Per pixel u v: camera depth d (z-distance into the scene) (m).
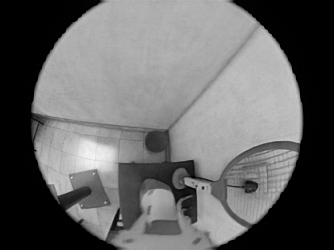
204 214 0.254
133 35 0.176
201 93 0.486
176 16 0.125
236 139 0.249
